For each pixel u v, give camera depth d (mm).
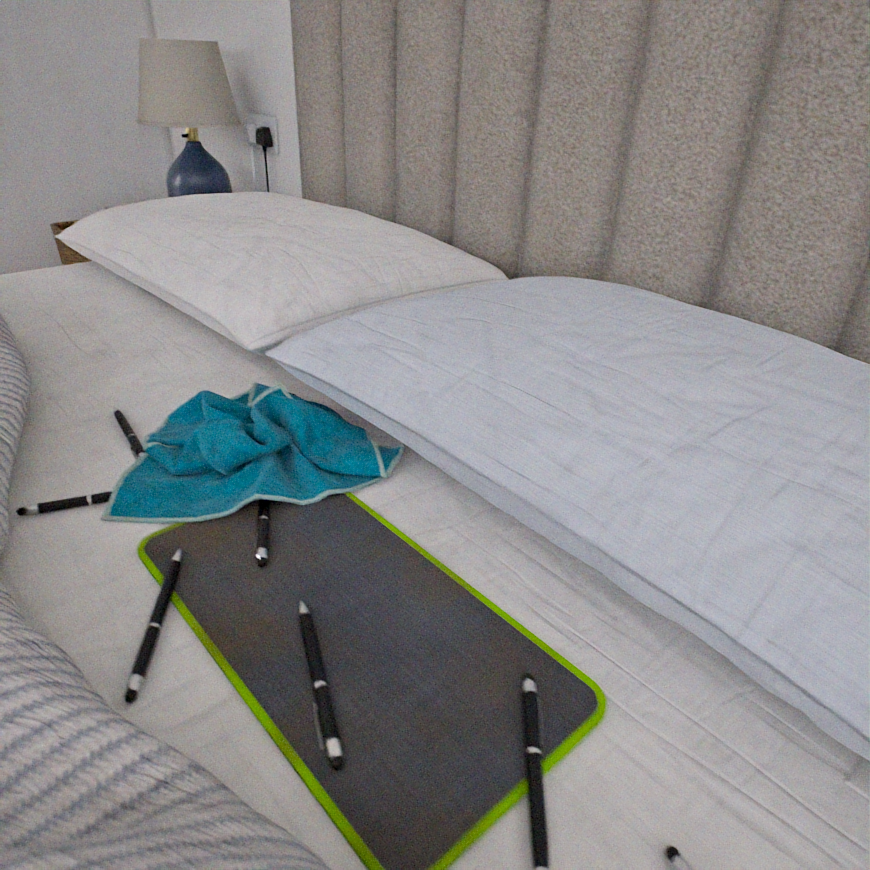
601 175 923
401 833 356
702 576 402
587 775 393
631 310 624
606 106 881
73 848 239
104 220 1112
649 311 623
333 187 1405
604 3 836
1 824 292
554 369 545
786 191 745
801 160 724
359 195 1336
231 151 1849
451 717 420
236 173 1868
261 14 1537
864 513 389
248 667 448
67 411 754
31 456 671
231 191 1690
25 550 547
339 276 851
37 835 289
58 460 666
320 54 1291
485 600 511
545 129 960
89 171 2006
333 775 383
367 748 399
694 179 820
